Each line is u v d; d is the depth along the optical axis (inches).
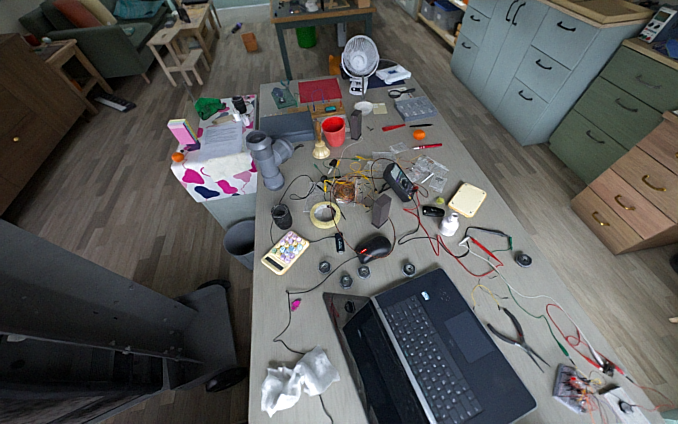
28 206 78.53
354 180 38.52
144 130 100.39
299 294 28.79
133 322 38.19
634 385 22.62
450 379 22.89
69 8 103.97
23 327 24.29
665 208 48.78
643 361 48.09
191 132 48.21
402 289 27.95
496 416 21.22
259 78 122.47
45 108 86.64
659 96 54.65
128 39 109.93
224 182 49.76
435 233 32.83
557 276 28.79
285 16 87.35
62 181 84.67
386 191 37.46
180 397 47.72
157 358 46.46
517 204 71.24
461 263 29.84
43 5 99.73
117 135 99.12
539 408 21.94
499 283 28.59
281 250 31.25
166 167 86.72
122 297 36.09
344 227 33.97
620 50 59.91
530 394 22.00
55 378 30.39
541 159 81.51
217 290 54.60
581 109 70.65
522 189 74.41
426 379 22.96
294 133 43.52
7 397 25.83
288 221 32.95
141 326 39.48
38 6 107.13
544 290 27.92
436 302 26.97
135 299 38.06
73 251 68.05
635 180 52.68
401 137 44.83
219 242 67.83
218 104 56.79
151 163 88.28
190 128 47.98
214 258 65.02
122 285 35.46
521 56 78.13
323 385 22.88
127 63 113.78
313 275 30.08
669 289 55.76
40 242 25.98
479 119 95.59
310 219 34.99
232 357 46.98
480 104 101.50
